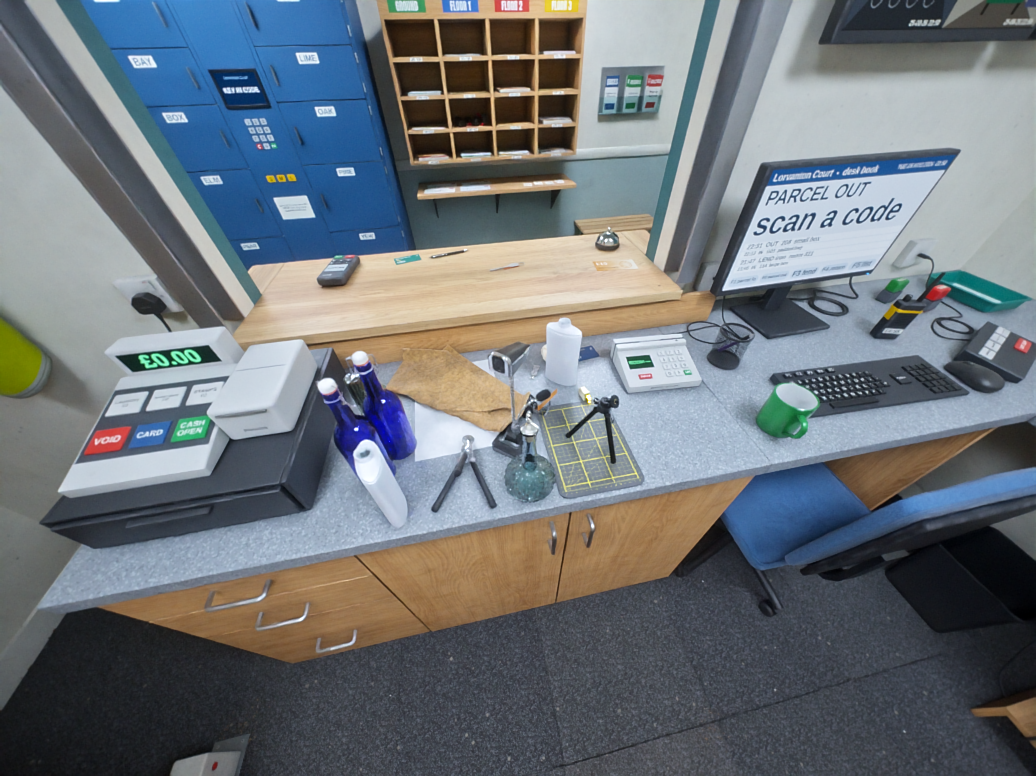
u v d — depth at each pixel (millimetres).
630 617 1263
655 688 1120
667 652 1187
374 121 2013
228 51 1721
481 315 890
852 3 640
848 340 990
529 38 2132
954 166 998
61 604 537
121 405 623
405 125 2168
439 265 1101
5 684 1126
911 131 903
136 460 570
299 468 615
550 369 861
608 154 2754
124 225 647
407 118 2331
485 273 1054
